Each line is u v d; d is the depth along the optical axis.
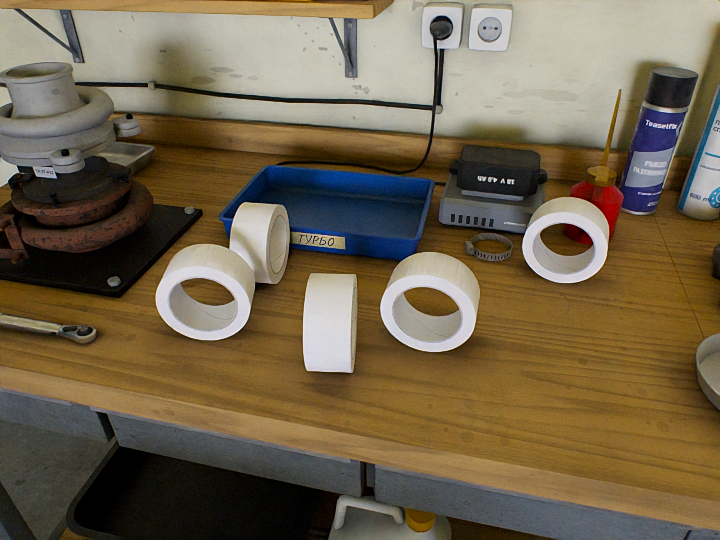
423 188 0.937
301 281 0.762
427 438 0.539
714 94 0.831
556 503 0.553
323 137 1.095
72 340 0.662
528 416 0.561
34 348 0.651
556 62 0.951
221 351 0.645
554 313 0.699
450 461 0.531
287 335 0.668
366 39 1.005
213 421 0.587
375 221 0.896
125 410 0.615
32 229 0.756
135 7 0.898
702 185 0.872
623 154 0.977
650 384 0.596
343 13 0.828
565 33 0.923
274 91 1.102
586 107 0.980
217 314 0.677
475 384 0.598
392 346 0.650
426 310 0.706
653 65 0.918
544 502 0.594
